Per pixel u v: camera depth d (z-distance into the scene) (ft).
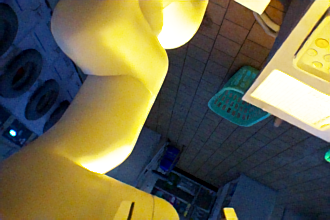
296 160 12.336
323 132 3.253
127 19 1.061
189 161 20.338
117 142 1.070
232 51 8.124
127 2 1.058
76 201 0.787
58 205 0.764
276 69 2.695
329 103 2.770
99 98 1.093
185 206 23.225
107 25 1.014
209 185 23.467
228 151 15.113
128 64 1.122
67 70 12.374
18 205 0.737
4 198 0.739
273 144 12.012
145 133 17.613
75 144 0.982
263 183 17.072
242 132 12.367
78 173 0.852
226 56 8.435
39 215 0.741
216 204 20.719
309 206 16.885
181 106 12.905
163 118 15.260
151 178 22.847
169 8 1.352
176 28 1.431
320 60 2.345
